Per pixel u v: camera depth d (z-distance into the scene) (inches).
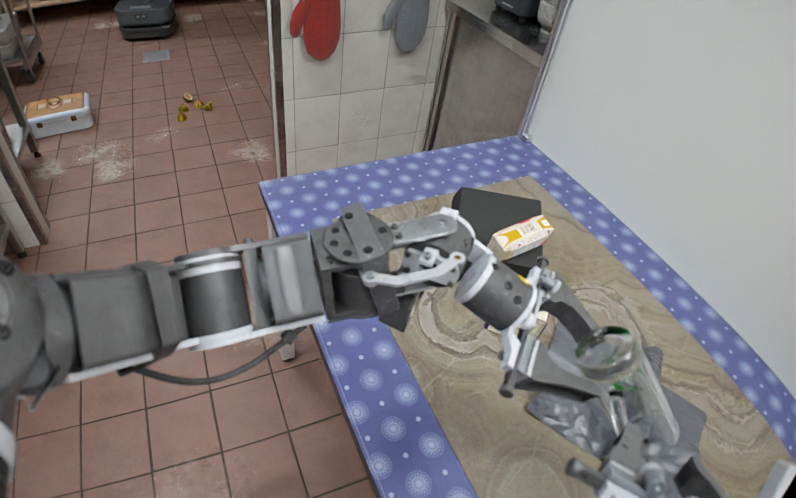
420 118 82.34
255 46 136.27
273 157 92.76
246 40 139.61
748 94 25.96
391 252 33.97
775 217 25.83
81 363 10.32
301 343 60.64
